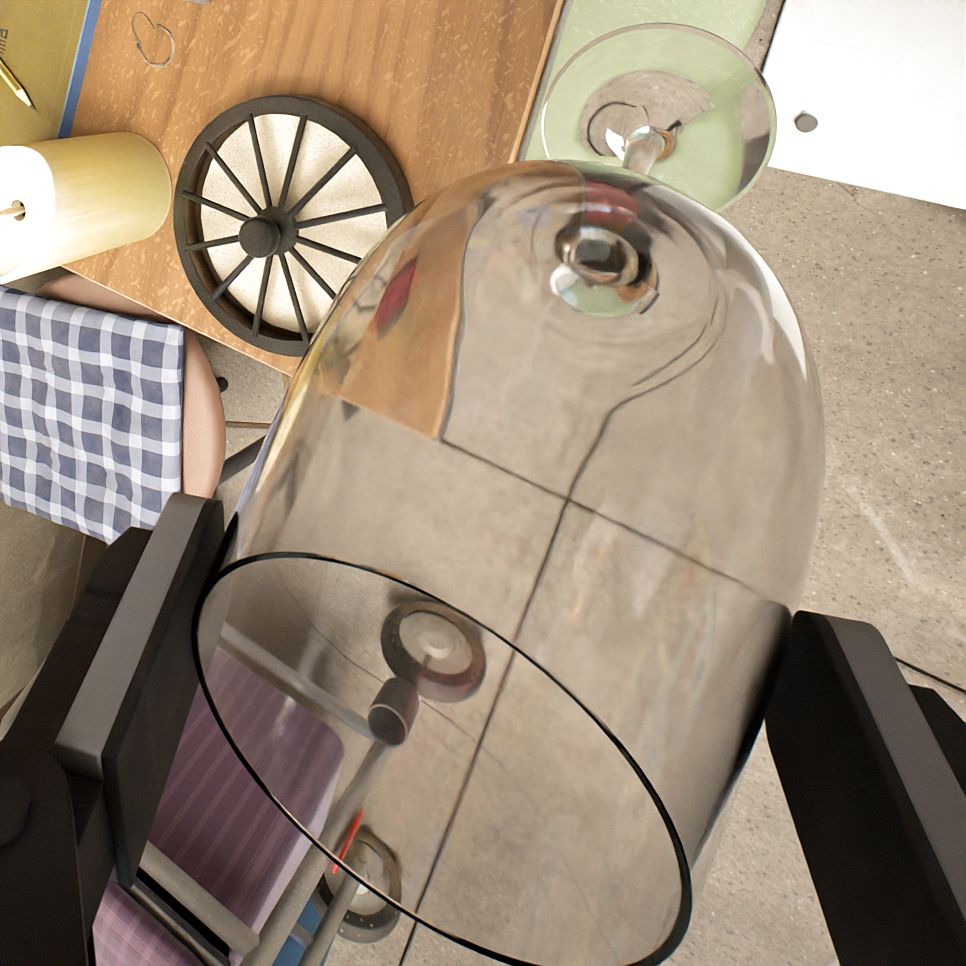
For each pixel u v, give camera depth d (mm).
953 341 766
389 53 437
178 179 487
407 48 432
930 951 66
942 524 789
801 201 814
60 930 65
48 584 1256
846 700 82
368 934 1059
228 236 470
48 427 808
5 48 567
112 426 761
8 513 1108
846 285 804
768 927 920
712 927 952
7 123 576
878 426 805
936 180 747
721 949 950
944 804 72
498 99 411
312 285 473
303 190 468
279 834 813
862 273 796
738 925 936
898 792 73
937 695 86
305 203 440
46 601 1267
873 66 760
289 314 484
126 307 776
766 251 835
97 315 762
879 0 751
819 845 85
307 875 754
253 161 483
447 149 428
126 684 85
